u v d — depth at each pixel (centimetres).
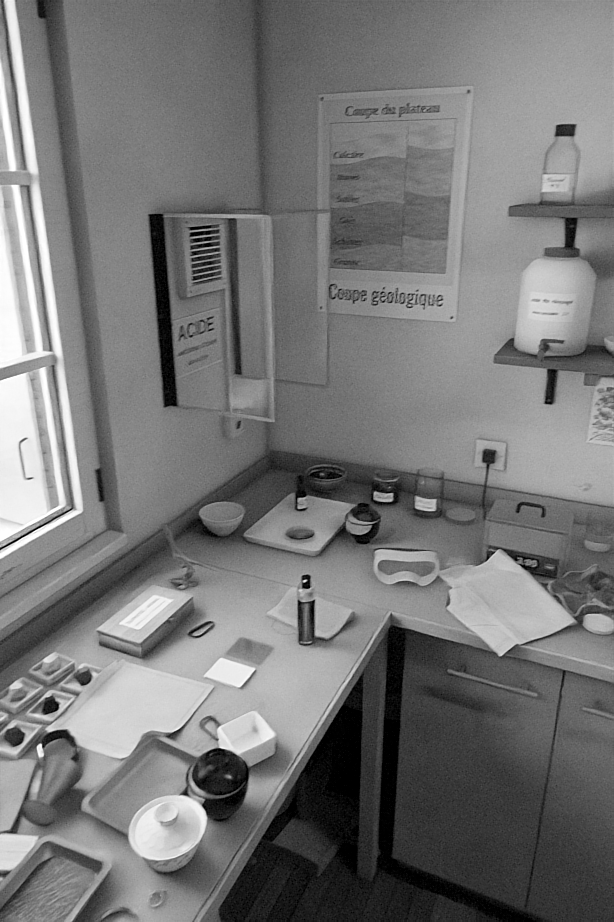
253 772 114.1
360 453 220.7
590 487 193.7
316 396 220.5
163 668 138.5
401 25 174.6
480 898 188.0
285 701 129.7
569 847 162.5
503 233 180.9
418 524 196.2
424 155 182.3
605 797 153.8
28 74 127.7
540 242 177.9
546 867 167.4
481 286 187.8
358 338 207.8
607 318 177.3
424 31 172.9
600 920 165.9
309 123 192.5
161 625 145.8
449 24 170.0
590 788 154.6
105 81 142.1
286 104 193.4
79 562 157.2
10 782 111.7
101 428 161.9
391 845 203.7
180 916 91.8
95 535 168.3
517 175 175.0
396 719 249.7
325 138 191.7
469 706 161.0
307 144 194.7
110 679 134.4
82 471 157.4
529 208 156.2
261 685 133.8
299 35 185.7
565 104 165.5
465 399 200.3
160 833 95.0
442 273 190.6
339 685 133.7
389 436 214.4
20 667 138.9
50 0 130.5
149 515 179.4
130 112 150.1
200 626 151.2
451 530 192.8
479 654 155.1
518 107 169.8
